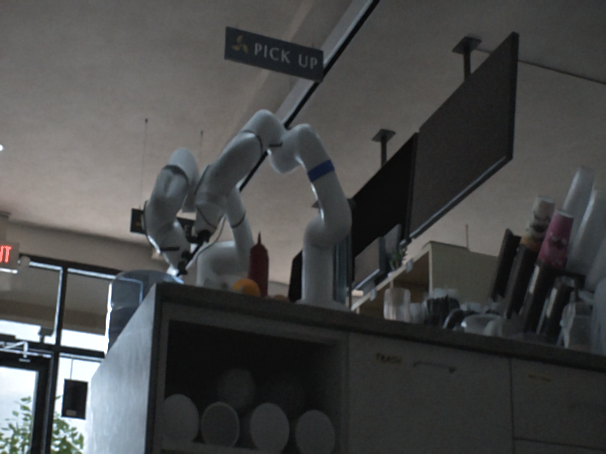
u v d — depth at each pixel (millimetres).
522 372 2579
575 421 2594
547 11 5004
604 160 6351
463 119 5088
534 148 6247
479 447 2476
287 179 6753
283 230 7502
